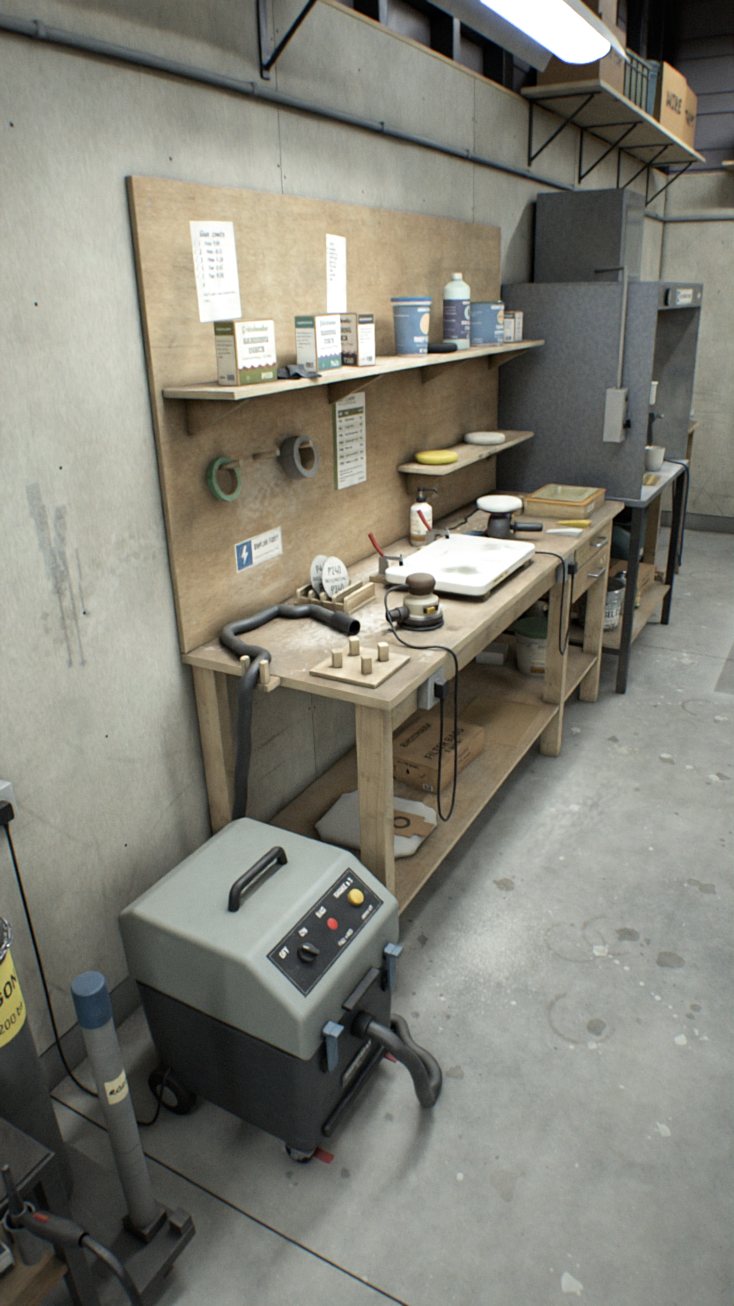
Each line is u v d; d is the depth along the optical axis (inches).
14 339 58.57
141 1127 71.48
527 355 134.03
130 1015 83.27
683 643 167.37
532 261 142.22
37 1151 44.46
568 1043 78.78
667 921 93.82
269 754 97.16
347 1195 65.49
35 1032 71.84
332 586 90.42
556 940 91.71
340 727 111.09
